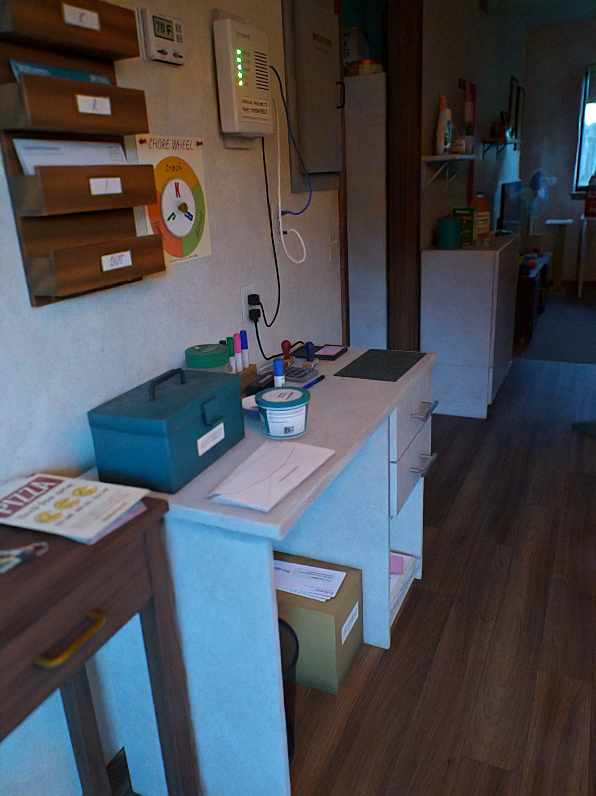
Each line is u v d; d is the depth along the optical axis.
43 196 0.957
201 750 1.221
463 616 1.854
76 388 1.155
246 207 1.636
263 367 1.741
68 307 1.119
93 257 1.063
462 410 3.331
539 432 3.092
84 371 1.169
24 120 0.926
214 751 1.205
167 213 1.336
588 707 1.523
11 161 0.969
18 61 0.955
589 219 5.820
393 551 2.040
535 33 5.964
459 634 1.784
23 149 0.977
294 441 1.245
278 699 1.083
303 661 1.607
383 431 1.529
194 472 1.107
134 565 0.898
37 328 1.061
